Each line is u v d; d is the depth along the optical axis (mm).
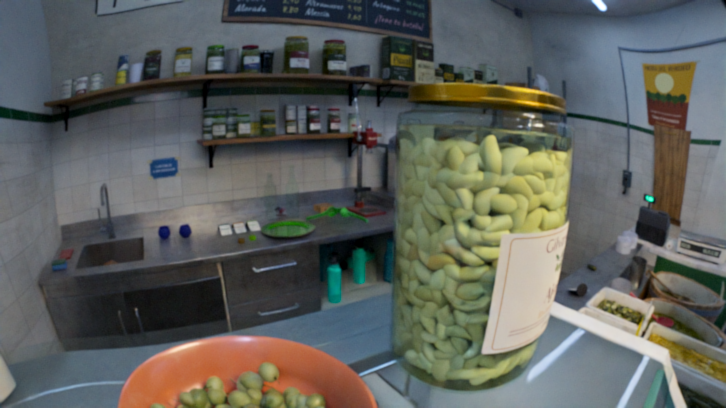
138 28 1510
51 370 225
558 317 370
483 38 2902
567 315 368
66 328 1099
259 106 2058
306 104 2212
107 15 1343
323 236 1769
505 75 3146
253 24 1905
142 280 1329
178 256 1452
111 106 1563
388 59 2274
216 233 1774
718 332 814
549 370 378
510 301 237
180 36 1688
